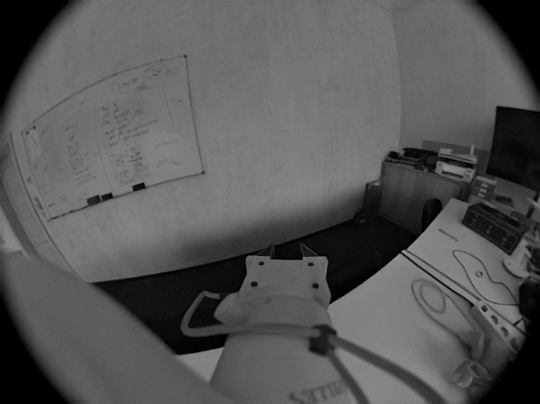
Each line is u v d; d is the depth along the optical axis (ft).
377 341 0.840
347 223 6.638
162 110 2.756
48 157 1.585
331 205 5.824
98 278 3.456
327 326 0.184
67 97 1.403
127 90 2.181
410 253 1.656
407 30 2.878
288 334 0.187
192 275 4.583
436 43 2.218
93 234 3.004
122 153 2.719
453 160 3.396
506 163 1.373
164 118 2.853
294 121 4.061
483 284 0.724
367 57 3.782
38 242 2.081
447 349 0.481
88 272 3.207
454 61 2.032
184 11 1.771
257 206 4.730
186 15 1.855
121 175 2.891
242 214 4.659
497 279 0.632
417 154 4.211
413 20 2.340
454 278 1.018
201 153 3.581
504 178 1.515
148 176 3.211
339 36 3.205
